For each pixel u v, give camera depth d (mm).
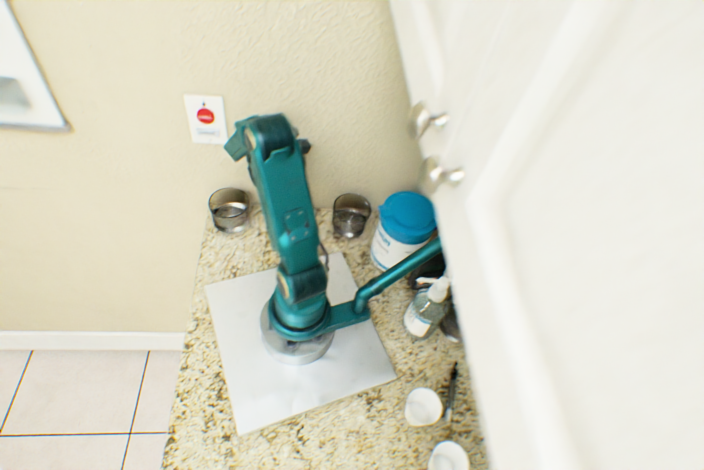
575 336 188
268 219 635
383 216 872
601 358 172
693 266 135
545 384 220
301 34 726
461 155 320
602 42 186
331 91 818
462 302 308
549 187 211
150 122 856
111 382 1634
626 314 161
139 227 1119
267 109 844
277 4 685
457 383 855
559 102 217
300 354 792
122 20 694
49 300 1398
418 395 800
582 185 187
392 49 755
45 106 799
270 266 960
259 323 819
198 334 848
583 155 187
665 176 146
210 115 835
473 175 298
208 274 929
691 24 139
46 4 669
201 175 979
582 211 187
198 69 769
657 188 149
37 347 1652
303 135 900
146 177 976
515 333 242
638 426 153
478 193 295
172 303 1452
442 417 812
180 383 789
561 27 205
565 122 201
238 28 713
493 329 261
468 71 313
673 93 144
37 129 835
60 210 1052
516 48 246
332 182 1017
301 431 767
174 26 705
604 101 176
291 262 651
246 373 805
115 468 1473
